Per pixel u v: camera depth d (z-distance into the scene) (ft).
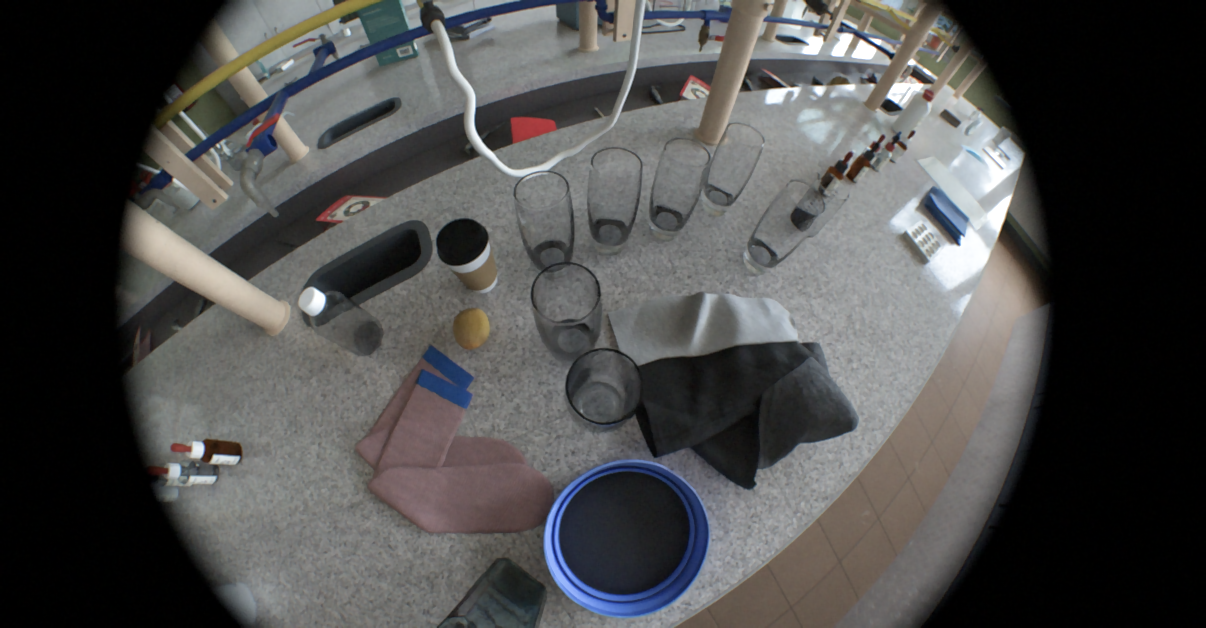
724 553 0.930
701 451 1.073
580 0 1.517
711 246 1.532
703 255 1.507
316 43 5.071
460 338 1.189
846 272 1.478
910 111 2.070
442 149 2.405
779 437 1.041
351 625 0.744
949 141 2.513
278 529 0.884
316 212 2.153
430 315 1.369
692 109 2.123
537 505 1.025
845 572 2.729
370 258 1.597
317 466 1.039
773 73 3.318
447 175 1.781
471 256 1.118
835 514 3.130
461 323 1.200
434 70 2.574
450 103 2.203
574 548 0.953
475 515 0.997
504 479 1.057
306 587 0.787
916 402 3.724
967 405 3.579
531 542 0.970
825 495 0.993
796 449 1.092
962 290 1.437
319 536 0.902
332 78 2.870
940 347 1.256
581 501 1.034
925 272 1.496
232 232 1.780
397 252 1.679
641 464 1.047
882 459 3.390
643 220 1.600
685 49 2.752
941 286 1.448
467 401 1.193
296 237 2.039
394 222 1.625
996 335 4.182
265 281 1.470
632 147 1.872
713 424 1.074
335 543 0.899
